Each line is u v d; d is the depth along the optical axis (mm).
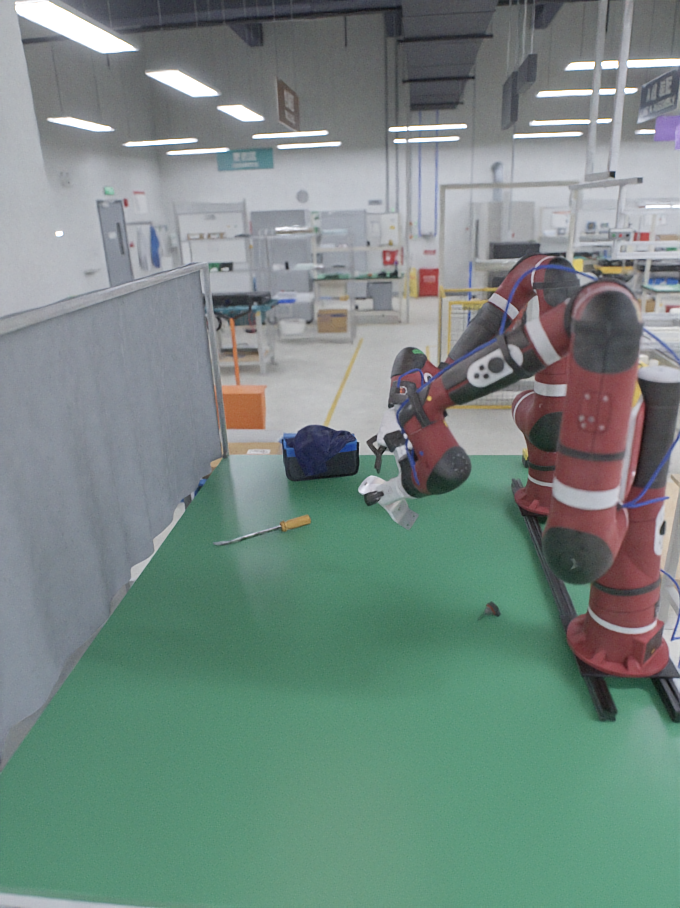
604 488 990
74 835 990
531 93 11673
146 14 9107
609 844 945
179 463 2137
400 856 943
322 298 8826
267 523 1980
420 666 1340
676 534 2630
